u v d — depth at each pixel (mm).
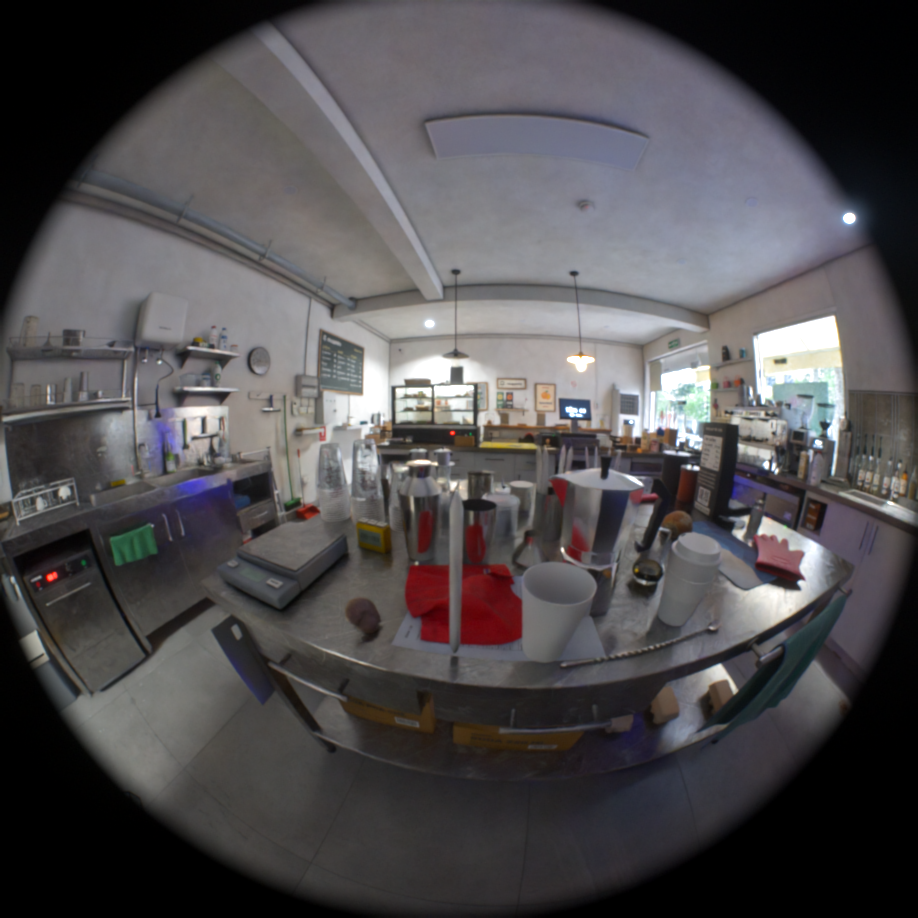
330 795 290
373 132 653
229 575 343
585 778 353
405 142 765
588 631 303
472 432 2574
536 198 1234
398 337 5049
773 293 973
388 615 359
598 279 2263
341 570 474
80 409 391
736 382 1866
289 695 416
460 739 467
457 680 242
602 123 453
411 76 304
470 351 4973
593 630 303
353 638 300
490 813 282
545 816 235
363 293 2893
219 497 1244
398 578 465
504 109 515
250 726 458
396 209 1314
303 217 1283
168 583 769
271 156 602
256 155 542
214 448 1659
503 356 4878
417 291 2913
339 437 3694
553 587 312
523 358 4815
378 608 374
